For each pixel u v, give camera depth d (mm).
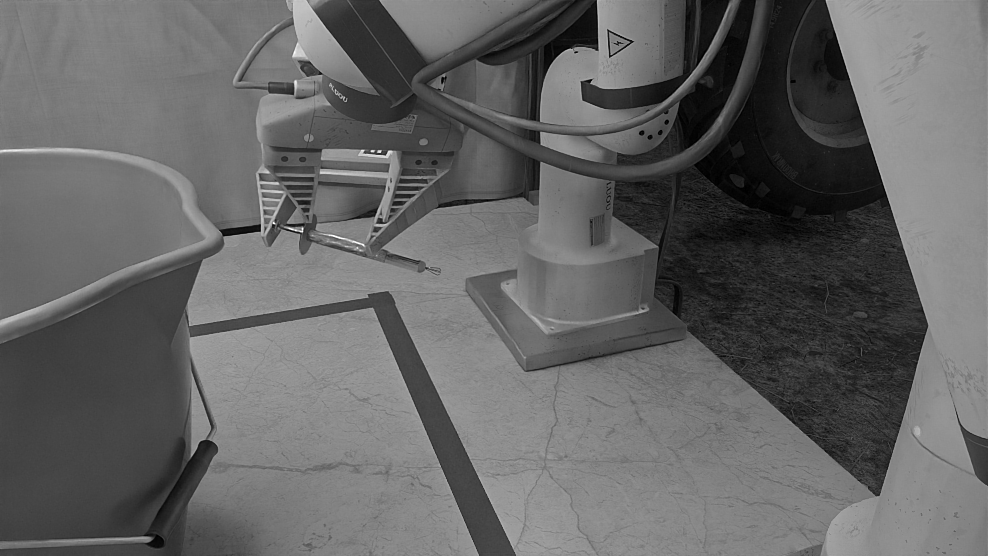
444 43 350
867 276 2614
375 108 455
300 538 601
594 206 812
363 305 927
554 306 843
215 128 1062
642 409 748
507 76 1159
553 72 773
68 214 583
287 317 902
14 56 943
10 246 588
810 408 1961
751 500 639
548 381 789
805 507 632
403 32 346
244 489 649
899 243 2852
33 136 987
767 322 2341
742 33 2374
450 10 336
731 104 308
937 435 394
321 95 469
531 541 599
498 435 712
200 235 445
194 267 435
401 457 685
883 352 2195
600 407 751
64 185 575
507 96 1172
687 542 598
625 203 3195
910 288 2539
